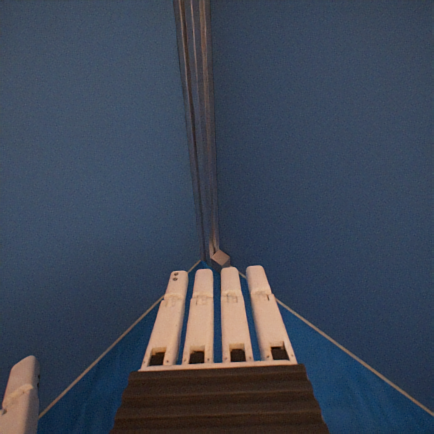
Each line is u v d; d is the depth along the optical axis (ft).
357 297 1.405
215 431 0.264
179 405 0.292
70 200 1.172
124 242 1.520
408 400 1.455
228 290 0.551
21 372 0.468
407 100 0.865
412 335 1.274
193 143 1.587
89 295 1.465
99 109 1.120
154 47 1.209
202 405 0.290
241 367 0.331
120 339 1.807
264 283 0.560
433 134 0.858
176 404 0.299
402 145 0.934
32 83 0.907
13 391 0.429
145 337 1.807
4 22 0.798
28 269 1.141
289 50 1.055
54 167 1.067
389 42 0.829
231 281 0.578
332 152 1.128
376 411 1.428
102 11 0.990
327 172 1.188
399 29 0.798
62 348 1.457
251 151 1.451
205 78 1.374
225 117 1.469
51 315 1.321
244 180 1.601
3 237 1.018
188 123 1.522
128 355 1.725
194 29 1.188
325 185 1.226
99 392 1.577
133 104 1.235
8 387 0.443
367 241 1.208
